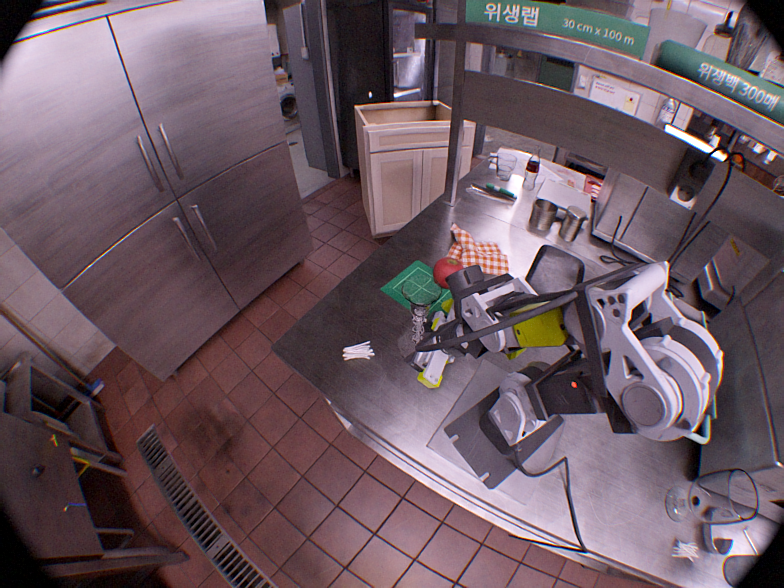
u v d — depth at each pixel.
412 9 1.539
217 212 1.139
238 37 0.773
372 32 1.581
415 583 0.742
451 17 1.845
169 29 0.550
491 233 0.786
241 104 0.970
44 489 0.378
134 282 0.897
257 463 1.073
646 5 1.074
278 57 3.595
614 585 0.594
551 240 0.769
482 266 0.673
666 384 0.121
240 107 0.975
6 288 0.683
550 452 0.381
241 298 1.482
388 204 1.804
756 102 0.166
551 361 0.513
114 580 0.531
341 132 2.443
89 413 0.952
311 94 2.311
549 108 0.527
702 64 0.193
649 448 0.361
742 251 0.445
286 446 1.141
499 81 0.552
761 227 0.311
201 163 0.961
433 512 0.951
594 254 0.730
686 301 0.596
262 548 0.808
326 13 1.618
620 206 0.650
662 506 0.282
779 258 0.259
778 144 0.161
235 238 1.289
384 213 1.849
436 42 1.936
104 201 0.670
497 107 0.603
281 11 2.986
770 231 0.297
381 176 1.641
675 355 0.121
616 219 0.681
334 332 0.573
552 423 0.406
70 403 1.092
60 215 0.537
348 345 0.553
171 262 1.030
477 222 0.822
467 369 0.513
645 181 0.478
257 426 1.195
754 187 0.290
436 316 0.511
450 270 0.594
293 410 1.264
